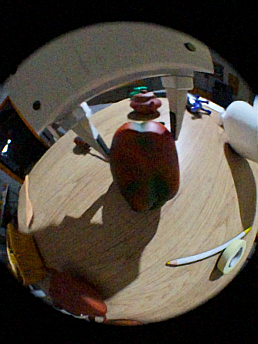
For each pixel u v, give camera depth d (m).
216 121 0.161
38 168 0.241
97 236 0.096
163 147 0.059
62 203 0.134
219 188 0.083
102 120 0.266
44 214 0.129
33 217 0.131
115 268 0.067
